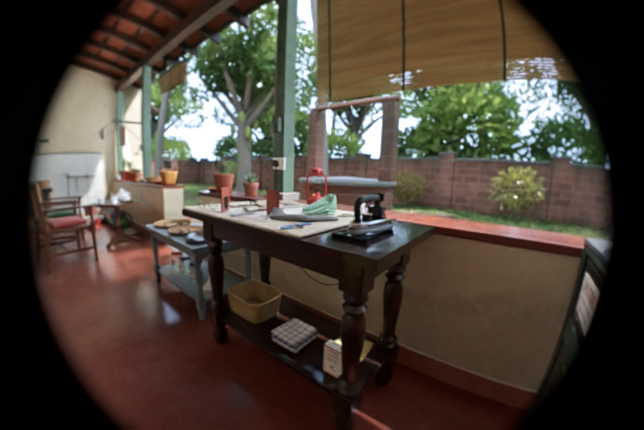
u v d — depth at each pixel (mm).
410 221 1214
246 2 2478
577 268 819
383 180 4408
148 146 3691
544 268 896
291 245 810
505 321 999
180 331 1505
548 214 6265
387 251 697
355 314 790
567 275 843
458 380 1131
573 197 5874
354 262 669
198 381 1131
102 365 1120
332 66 1777
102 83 4386
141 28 2905
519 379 967
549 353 889
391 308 1080
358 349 817
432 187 8248
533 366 930
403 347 1299
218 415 959
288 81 1738
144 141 3633
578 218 5836
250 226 948
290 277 1794
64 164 4105
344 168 10253
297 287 1761
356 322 799
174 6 2477
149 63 3393
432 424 940
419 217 1342
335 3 1646
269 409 1014
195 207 1286
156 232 1873
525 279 942
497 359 1026
